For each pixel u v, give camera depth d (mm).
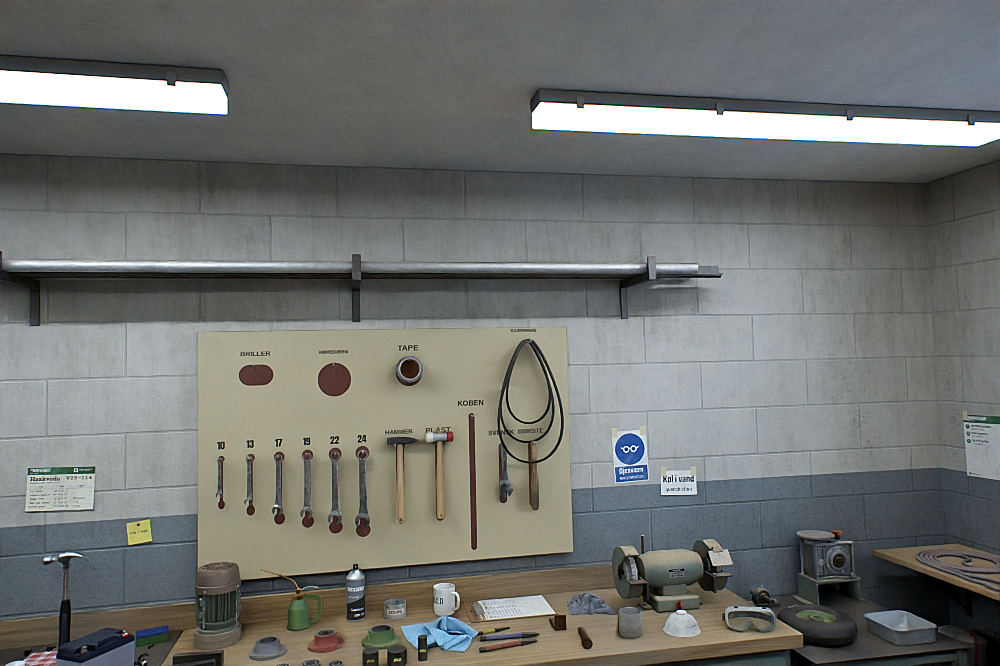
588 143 2611
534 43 1780
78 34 1690
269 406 2684
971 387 3144
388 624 2471
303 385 2713
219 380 2653
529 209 2977
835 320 3244
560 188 3009
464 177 2927
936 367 3325
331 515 2661
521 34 1730
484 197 2940
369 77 1966
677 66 1944
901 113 2310
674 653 2330
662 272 2806
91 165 2643
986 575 2766
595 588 2927
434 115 2277
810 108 2244
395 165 2838
